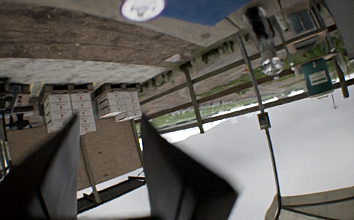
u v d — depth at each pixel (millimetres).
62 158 69
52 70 1913
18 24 985
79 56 1842
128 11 232
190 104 3233
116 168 3442
